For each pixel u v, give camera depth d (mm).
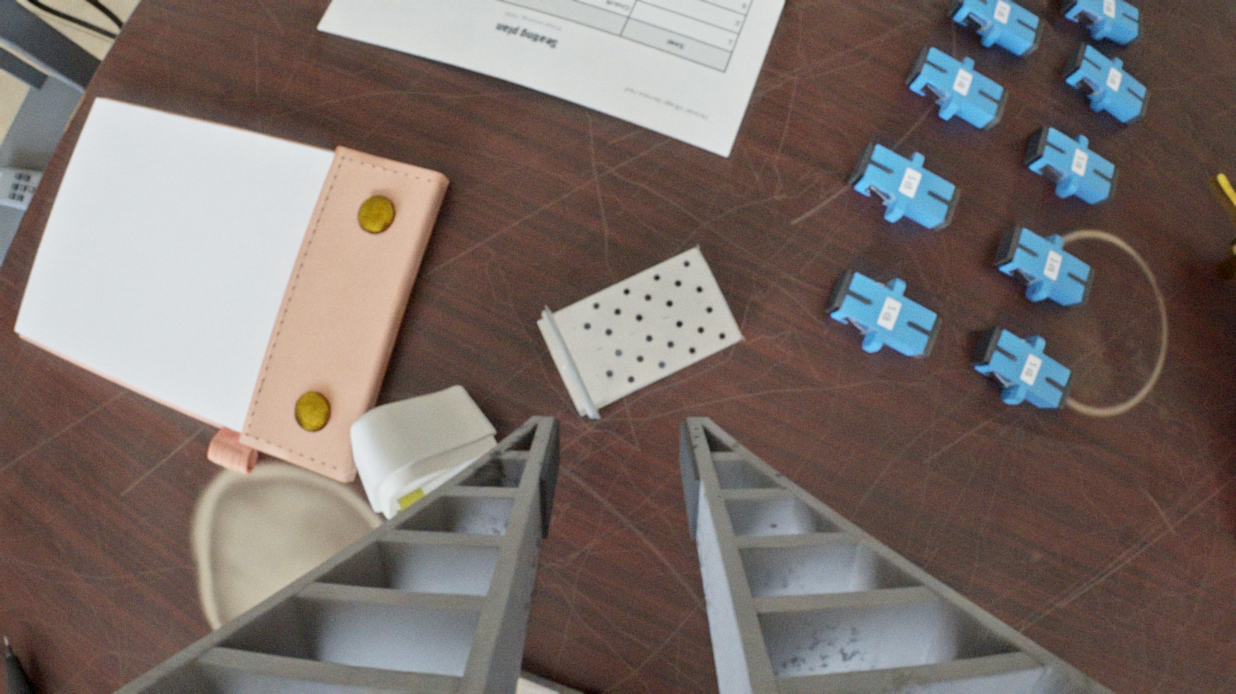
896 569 76
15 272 199
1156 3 209
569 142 202
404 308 193
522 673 179
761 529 96
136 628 185
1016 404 192
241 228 192
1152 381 193
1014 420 192
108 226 193
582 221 199
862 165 191
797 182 200
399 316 190
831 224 199
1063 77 204
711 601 86
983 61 205
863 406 193
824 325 195
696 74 202
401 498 162
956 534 188
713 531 87
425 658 71
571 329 183
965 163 201
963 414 192
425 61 205
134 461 191
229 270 191
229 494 190
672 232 198
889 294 187
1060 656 183
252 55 206
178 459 191
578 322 183
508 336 195
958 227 199
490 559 82
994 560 187
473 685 57
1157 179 201
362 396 184
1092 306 196
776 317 196
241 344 188
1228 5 210
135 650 184
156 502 190
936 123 202
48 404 193
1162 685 181
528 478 100
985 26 202
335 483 190
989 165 201
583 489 190
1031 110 203
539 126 202
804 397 193
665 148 201
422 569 83
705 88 201
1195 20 209
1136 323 195
